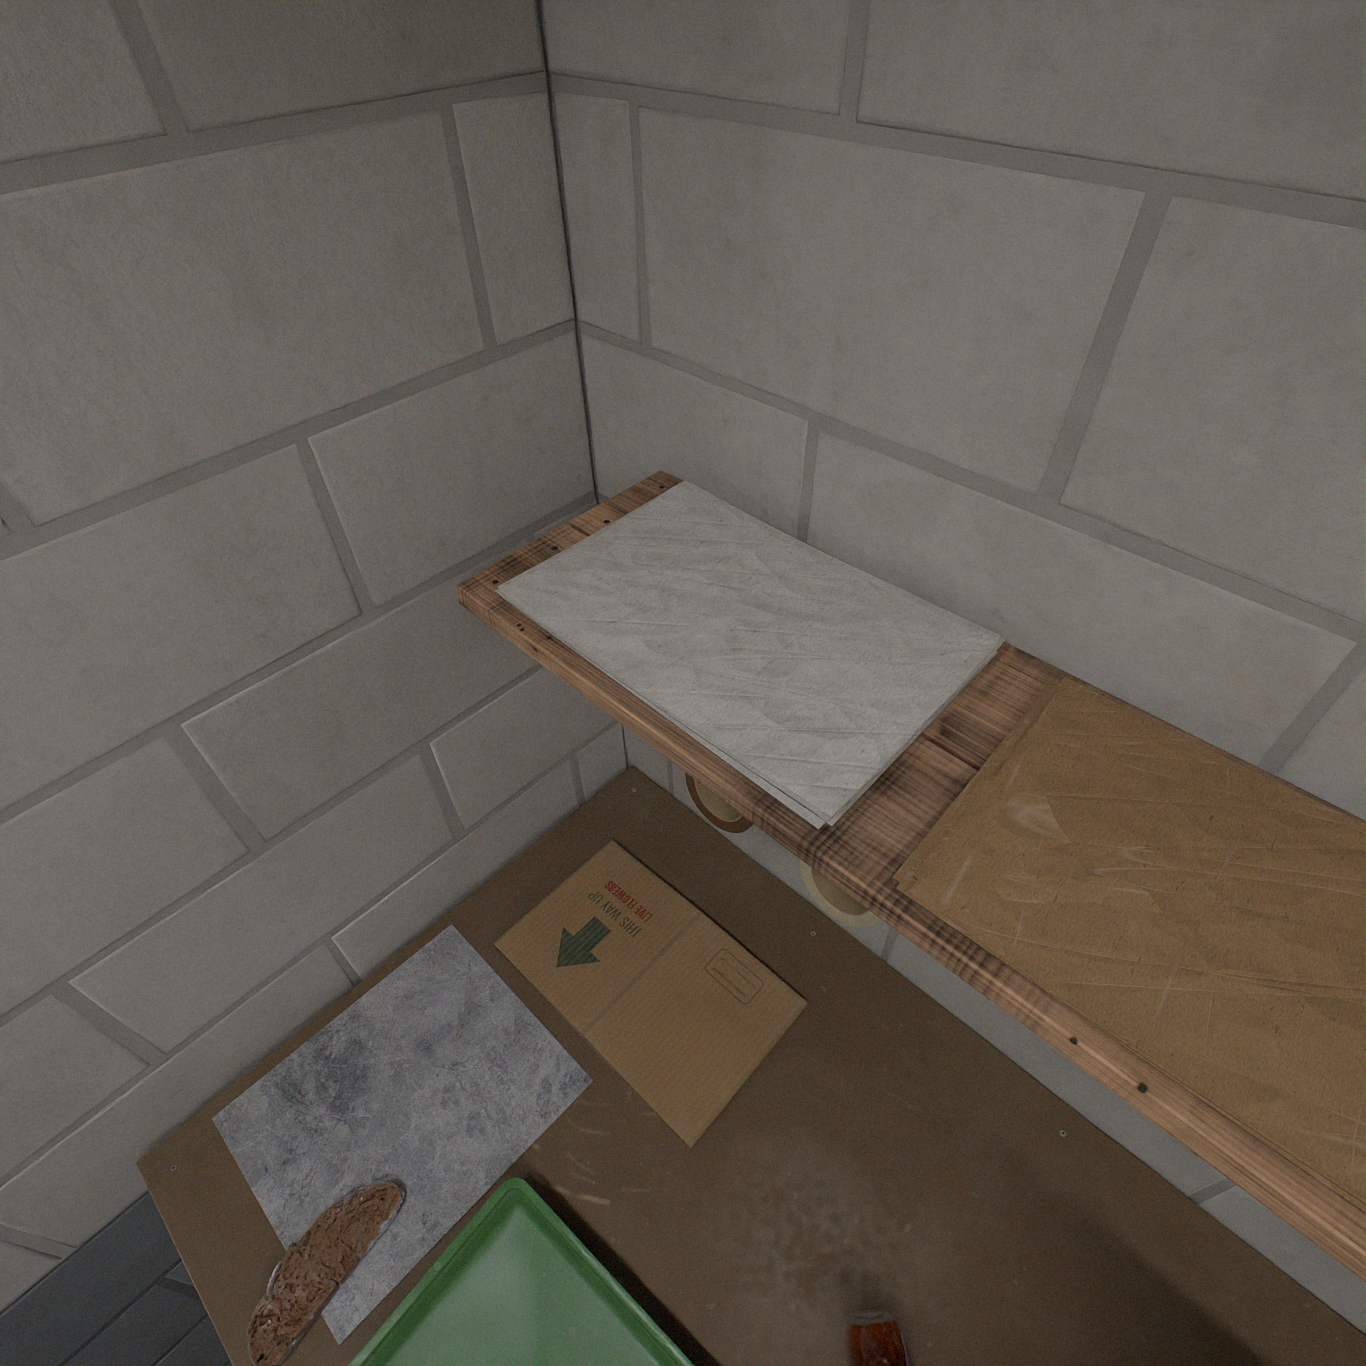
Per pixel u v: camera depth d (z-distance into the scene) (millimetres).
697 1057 950
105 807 683
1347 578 446
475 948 1069
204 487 615
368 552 751
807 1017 998
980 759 548
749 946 1065
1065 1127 906
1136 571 529
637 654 608
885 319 559
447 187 639
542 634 645
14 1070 743
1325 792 519
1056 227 454
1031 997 431
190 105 496
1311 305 394
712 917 1095
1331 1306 794
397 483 737
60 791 649
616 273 720
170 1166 891
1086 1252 824
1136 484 499
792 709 565
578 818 1215
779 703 569
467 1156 892
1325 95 352
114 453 559
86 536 572
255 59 509
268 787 798
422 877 1055
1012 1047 948
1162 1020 411
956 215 489
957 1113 918
